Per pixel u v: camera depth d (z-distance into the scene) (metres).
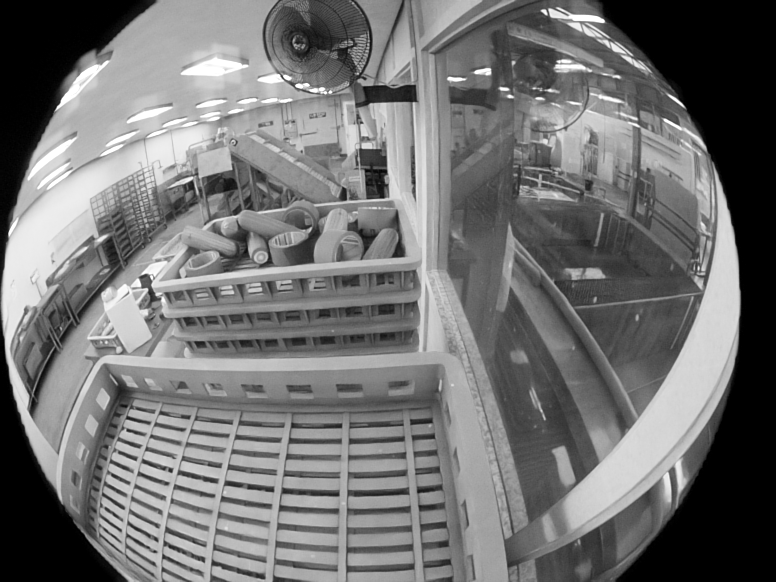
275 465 0.339
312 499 0.302
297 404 0.413
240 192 3.971
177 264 0.683
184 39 0.821
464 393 0.328
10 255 1.344
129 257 5.278
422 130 1.114
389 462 0.340
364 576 0.220
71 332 3.173
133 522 0.223
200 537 0.240
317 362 0.383
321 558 0.239
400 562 0.233
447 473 0.316
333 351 0.704
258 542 0.300
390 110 2.988
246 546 0.242
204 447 0.425
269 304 0.618
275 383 0.388
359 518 0.281
